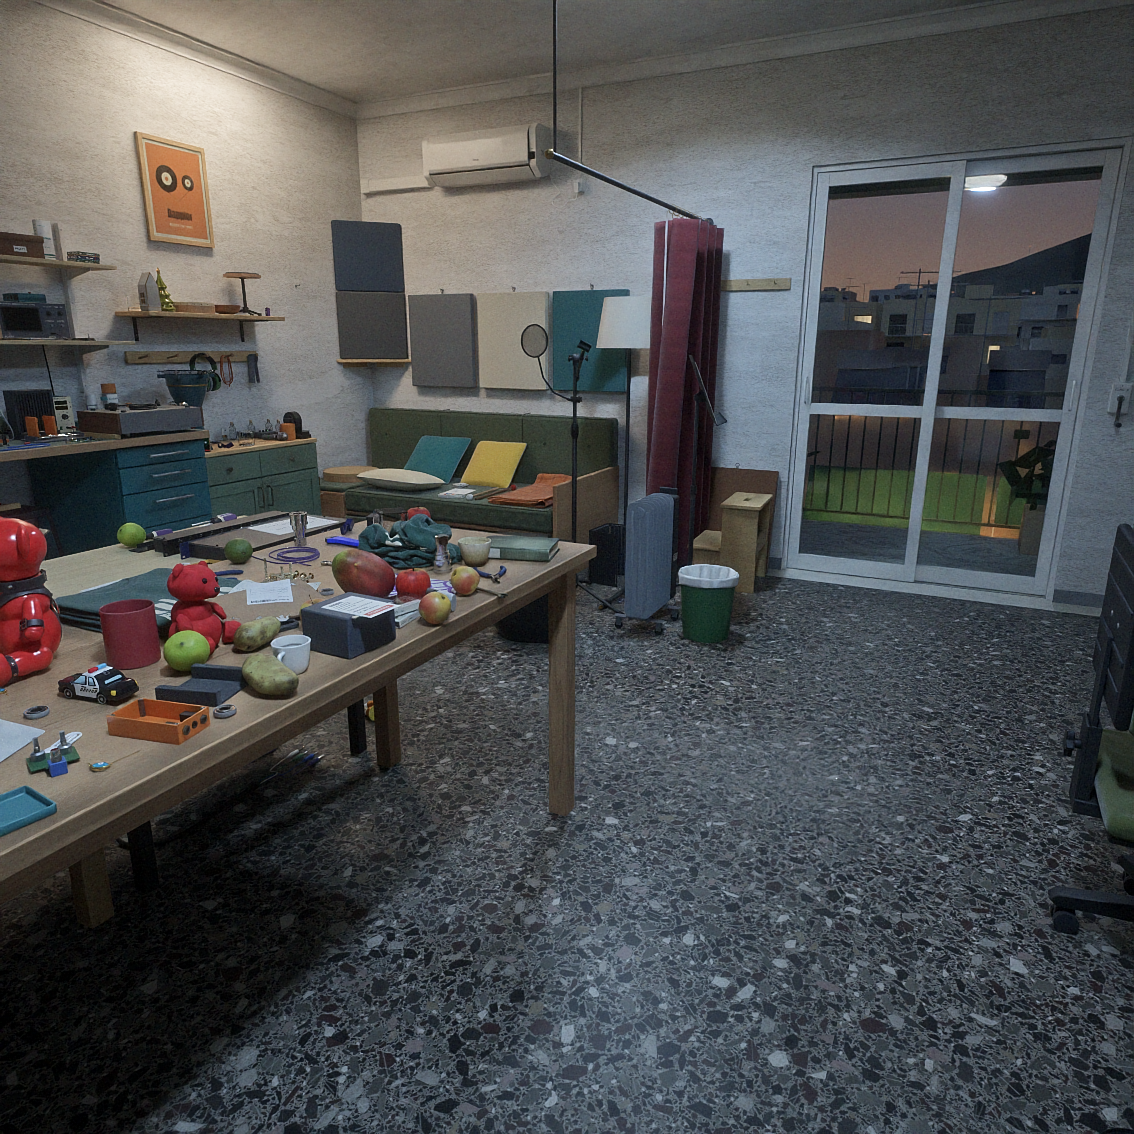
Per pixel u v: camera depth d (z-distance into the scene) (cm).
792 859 213.5
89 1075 150.9
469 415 542.1
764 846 218.9
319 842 220.0
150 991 170.0
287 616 155.4
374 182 541.9
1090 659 350.2
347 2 377.1
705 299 440.0
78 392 397.6
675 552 398.5
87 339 377.0
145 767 103.6
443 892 200.2
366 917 191.5
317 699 126.7
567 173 488.4
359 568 161.2
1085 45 370.2
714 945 183.0
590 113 474.1
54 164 375.9
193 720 111.4
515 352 525.6
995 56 385.2
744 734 281.4
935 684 323.6
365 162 547.6
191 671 129.9
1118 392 390.9
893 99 406.9
